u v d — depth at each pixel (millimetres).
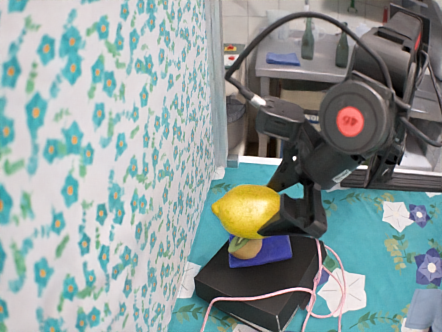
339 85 219
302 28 1684
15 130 127
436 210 590
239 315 395
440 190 634
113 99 244
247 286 394
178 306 465
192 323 438
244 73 1697
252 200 356
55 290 163
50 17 135
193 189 560
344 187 688
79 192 204
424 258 486
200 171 607
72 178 194
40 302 142
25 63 125
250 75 1965
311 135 304
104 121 234
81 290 199
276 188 406
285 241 442
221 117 671
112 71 234
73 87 182
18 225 132
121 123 265
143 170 327
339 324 409
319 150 299
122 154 274
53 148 168
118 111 257
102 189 240
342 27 216
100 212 237
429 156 1527
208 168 683
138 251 320
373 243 545
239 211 354
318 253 415
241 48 1697
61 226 179
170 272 442
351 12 1511
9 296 110
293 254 426
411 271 469
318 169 300
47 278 156
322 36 1671
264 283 392
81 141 202
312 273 410
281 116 276
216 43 557
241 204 355
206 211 648
